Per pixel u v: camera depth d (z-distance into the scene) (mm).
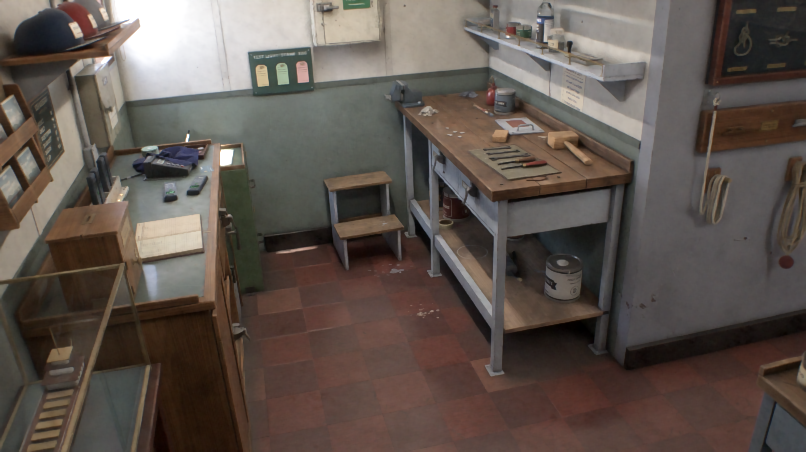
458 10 3646
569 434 2418
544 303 2865
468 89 3856
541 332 3042
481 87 3871
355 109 3734
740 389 2600
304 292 3476
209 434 1877
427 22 3631
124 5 3211
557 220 2566
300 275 3652
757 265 2726
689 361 2786
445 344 2987
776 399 1339
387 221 3741
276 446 2424
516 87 3474
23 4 1954
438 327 3118
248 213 3304
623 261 2653
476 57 3786
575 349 2907
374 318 3213
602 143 2679
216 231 2101
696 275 2658
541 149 2794
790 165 2528
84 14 1982
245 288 3468
